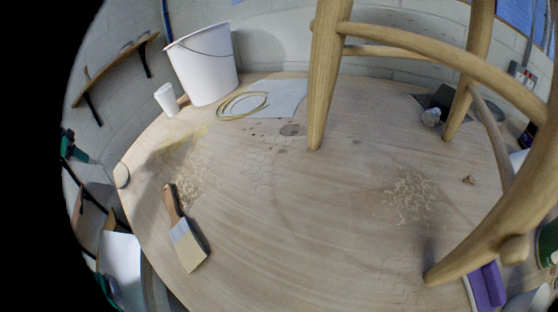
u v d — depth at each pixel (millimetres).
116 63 256
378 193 242
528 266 82
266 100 451
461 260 86
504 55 297
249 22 501
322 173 272
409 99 438
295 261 175
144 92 585
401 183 251
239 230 200
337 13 124
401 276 153
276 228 207
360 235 199
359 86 493
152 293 126
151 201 210
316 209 228
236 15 479
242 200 236
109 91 285
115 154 411
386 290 143
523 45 217
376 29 102
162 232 171
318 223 213
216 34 354
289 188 253
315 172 274
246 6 446
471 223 185
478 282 107
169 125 416
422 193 235
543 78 224
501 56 307
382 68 532
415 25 384
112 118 359
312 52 165
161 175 263
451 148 300
